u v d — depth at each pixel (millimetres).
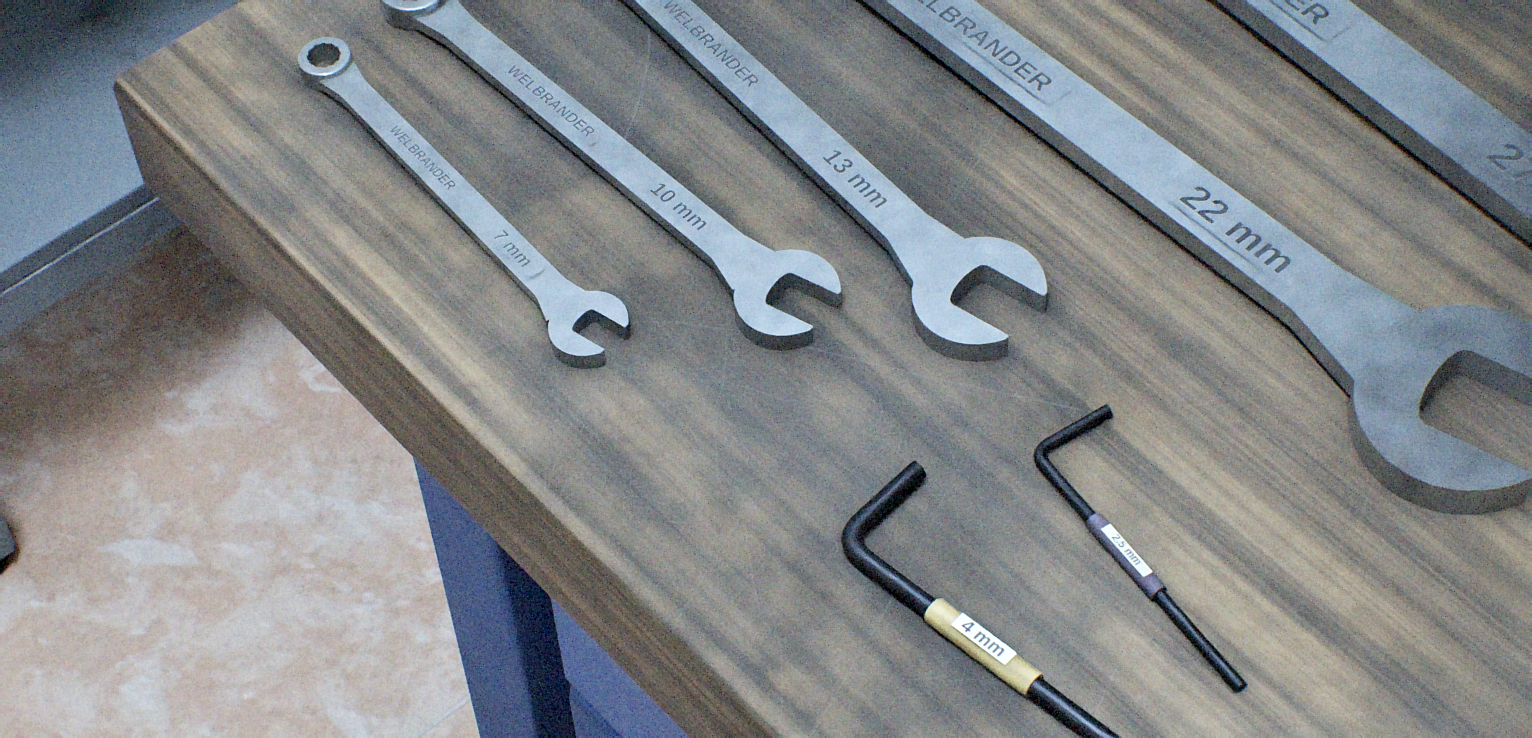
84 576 1615
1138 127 621
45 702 1564
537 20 662
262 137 644
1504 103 630
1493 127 613
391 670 1565
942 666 548
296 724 1547
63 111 1538
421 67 655
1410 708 537
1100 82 641
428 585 1599
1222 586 556
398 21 661
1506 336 579
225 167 639
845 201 617
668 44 655
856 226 618
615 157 628
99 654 1582
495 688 859
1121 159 615
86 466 1663
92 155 1517
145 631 1590
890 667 549
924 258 605
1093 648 549
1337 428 578
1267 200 617
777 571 564
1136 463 575
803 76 647
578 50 656
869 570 559
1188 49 646
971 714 541
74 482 1656
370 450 1659
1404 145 621
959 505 571
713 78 642
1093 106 625
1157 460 575
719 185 628
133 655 1580
